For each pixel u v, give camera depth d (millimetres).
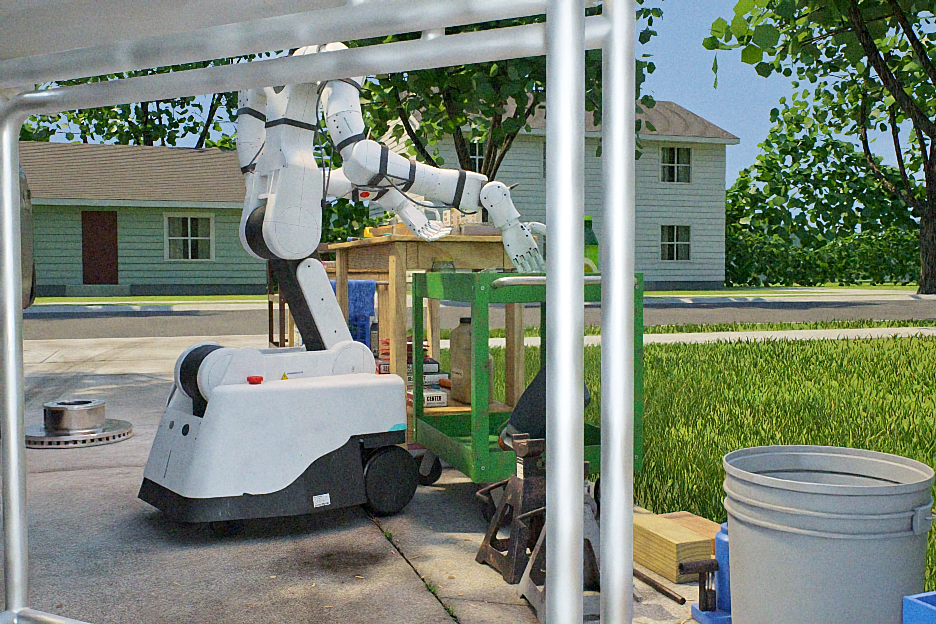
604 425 728
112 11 856
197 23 898
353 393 2418
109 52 798
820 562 1295
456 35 777
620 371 720
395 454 2506
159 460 2424
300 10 854
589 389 4871
